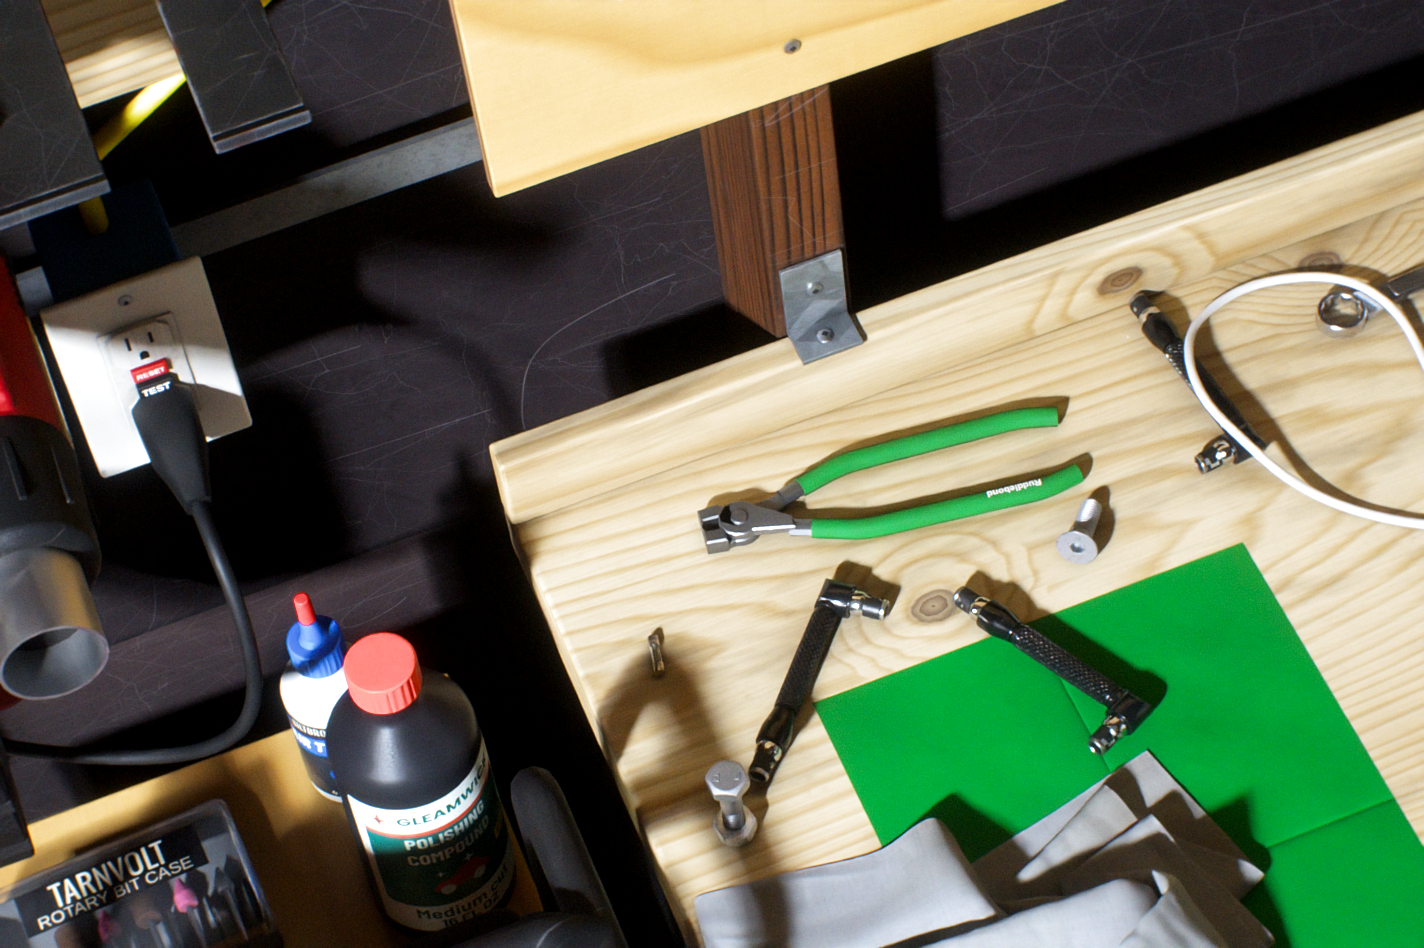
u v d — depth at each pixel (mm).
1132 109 1786
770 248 1625
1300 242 1732
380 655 1548
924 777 1573
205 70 1263
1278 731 1569
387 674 1541
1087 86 1761
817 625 1612
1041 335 1714
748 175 1604
